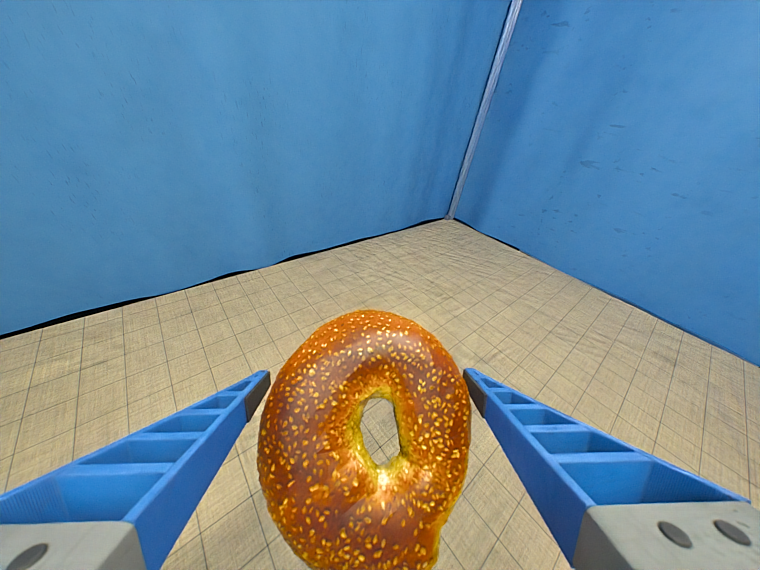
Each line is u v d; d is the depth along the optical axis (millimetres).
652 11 520
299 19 431
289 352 450
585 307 659
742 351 572
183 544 257
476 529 291
